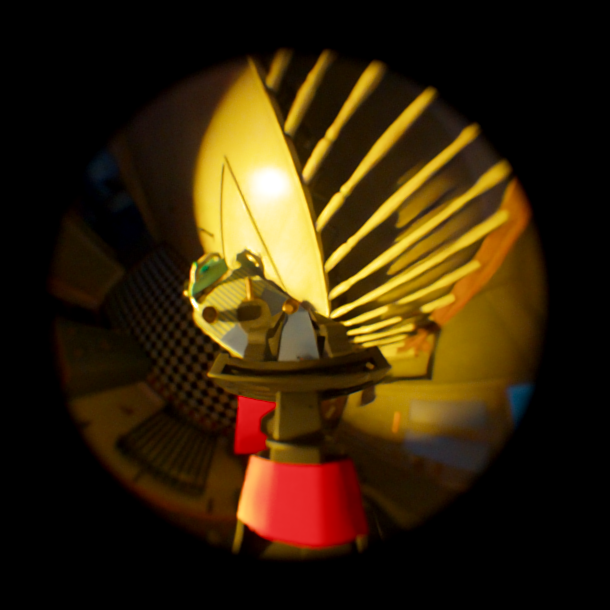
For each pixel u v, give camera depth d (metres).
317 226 0.257
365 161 0.073
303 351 0.467
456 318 0.409
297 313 0.530
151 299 0.583
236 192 0.213
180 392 0.478
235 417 0.652
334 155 0.305
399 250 0.186
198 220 0.357
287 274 0.463
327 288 0.455
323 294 0.465
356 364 0.066
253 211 0.269
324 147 0.075
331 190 0.573
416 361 0.746
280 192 0.198
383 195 0.406
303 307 0.612
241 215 0.292
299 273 0.431
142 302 0.487
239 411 0.285
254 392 0.063
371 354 0.065
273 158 0.114
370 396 1.032
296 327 0.499
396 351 0.540
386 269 0.894
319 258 0.326
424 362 0.633
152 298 0.595
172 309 0.745
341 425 0.970
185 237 0.544
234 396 0.774
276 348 0.117
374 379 0.057
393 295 1.058
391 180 0.278
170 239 0.719
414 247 0.544
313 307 0.572
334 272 0.879
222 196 0.228
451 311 0.143
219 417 0.571
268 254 0.407
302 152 0.188
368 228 0.197
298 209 0.230
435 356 0.530
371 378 0.054
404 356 0.484
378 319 1.509
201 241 0.511
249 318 0.403
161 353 0.514
